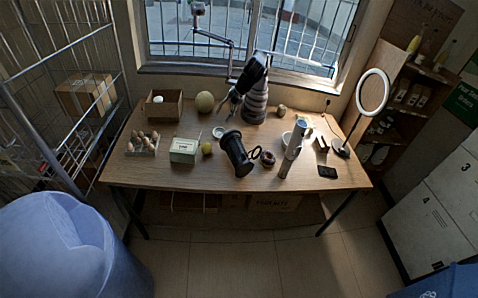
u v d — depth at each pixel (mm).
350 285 1324
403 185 1792
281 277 1343
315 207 1589
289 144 874
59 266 408
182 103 1280
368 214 1853
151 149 948
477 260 831
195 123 1208
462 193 960
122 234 1210
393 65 1024
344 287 1311
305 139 1275
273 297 1233
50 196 545
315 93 1467
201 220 1368
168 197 1375
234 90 588
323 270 1404
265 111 1341
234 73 1343
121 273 697
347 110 1532
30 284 348
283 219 1473
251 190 927
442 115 1382
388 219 1585
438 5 964
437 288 825
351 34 1227
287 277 1347
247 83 552
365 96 1301
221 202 1504
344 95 1490
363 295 1269
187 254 1367
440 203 1106
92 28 983
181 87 1350
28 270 352
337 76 1450
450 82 1050
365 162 1738
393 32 1100
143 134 1010
